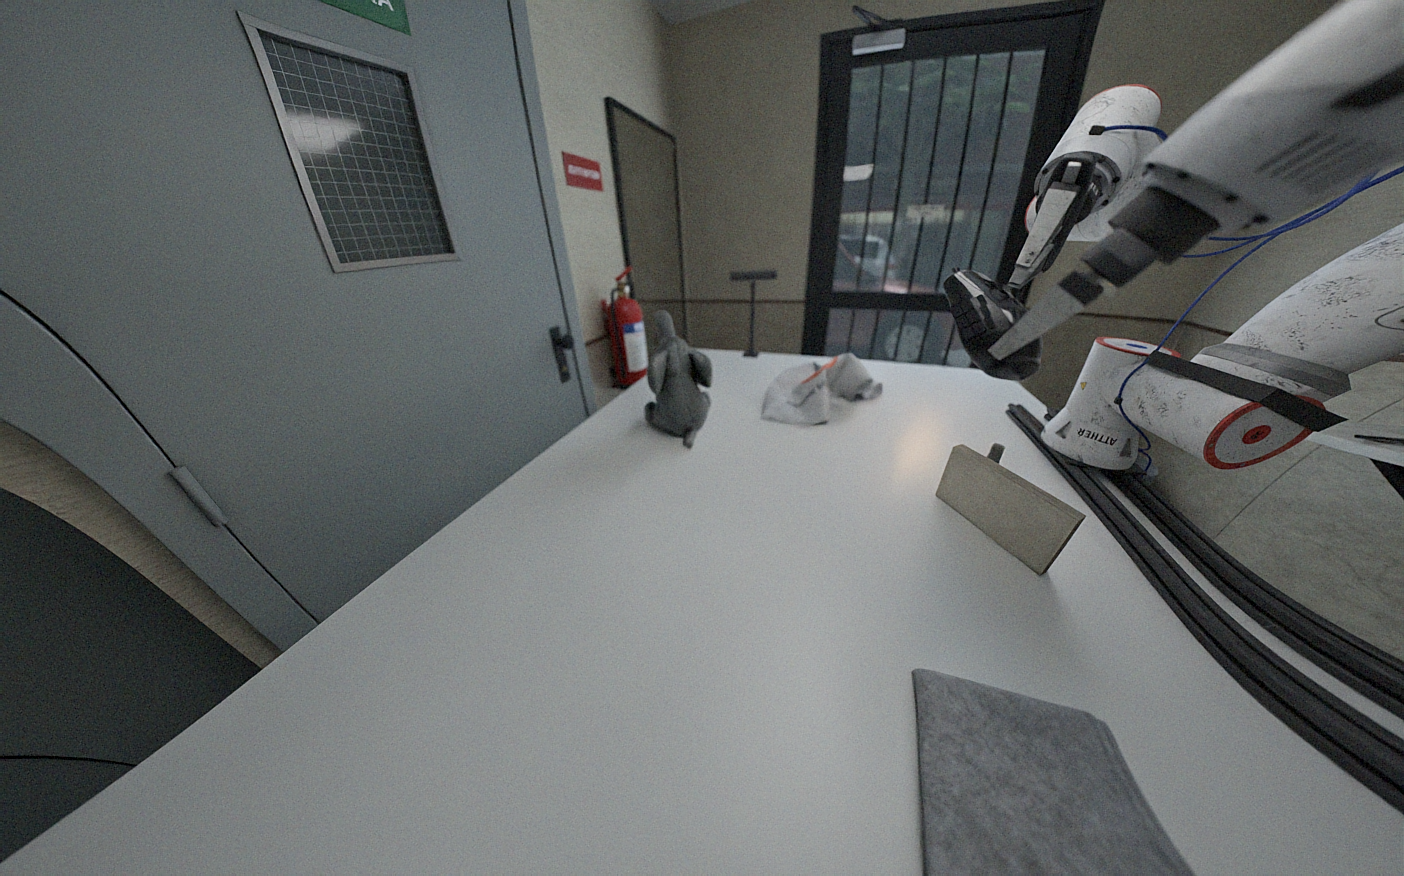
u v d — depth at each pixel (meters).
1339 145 0.117
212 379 0.410
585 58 1.032
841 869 0.192
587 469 0.670
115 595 0.393
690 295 2.116
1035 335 0.214
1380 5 0.113
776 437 0.735
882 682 0.303
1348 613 0.720
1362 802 0.194
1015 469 0.570
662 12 1.405
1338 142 0.117
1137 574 0.354
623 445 0.746
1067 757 0.213
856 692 0.298
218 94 0.361
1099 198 0.277
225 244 0.401
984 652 0.312
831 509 0.526
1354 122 0.114
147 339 0.345
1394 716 0.227
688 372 0.736
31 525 0.339
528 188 0.896
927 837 0.191
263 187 0.428
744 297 1.986
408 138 0.612
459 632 0.375
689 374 0.740
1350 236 0.780
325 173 0.503
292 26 0.408
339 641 0.359
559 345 1.096
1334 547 0.741
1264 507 0.861
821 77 1.365
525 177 0.881
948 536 0.455
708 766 0.258
